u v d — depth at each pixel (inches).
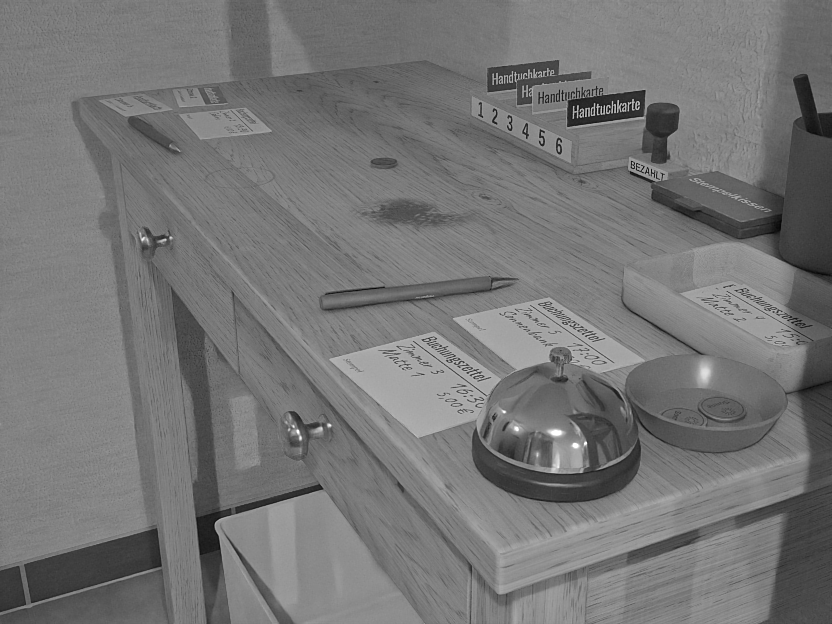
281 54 58.85
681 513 21.32
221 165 40.69
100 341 60.28
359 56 60.87
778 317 27.61
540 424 20.65
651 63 42.35
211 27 56.66
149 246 42.37
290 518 59.38
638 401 22.80
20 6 52.29
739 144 38.85
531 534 20.01
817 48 34.88
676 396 24.31
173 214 37.44
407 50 61.08
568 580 22.06
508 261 31.98
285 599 61.08
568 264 31.75
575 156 39.14
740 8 37.57
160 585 65.71
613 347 26.77
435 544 24.72
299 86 52.09
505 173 39.62
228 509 67.77
